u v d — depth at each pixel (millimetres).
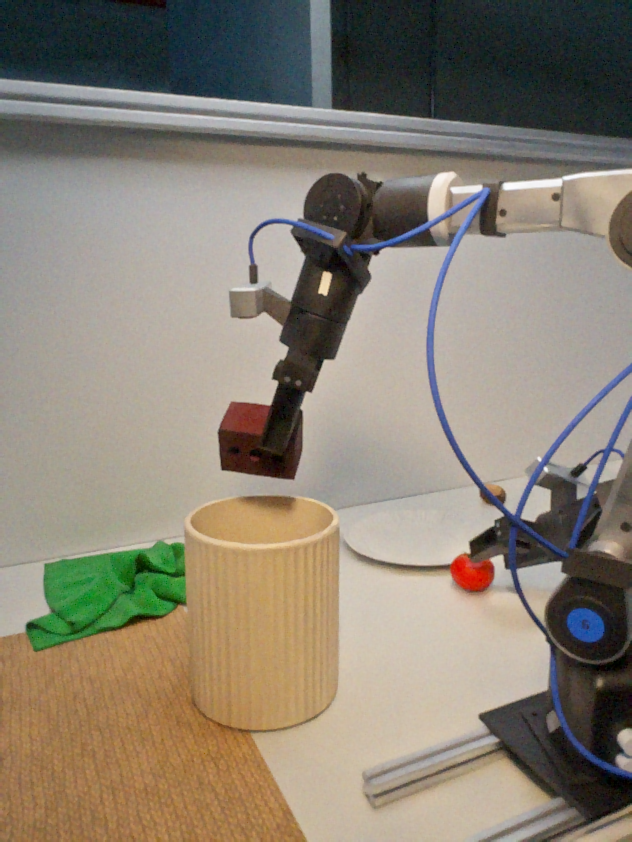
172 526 1070
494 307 1262
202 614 600
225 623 585
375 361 1174
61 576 926
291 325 595
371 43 2231
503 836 463
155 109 924
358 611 819
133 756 571
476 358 1265
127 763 562
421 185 522
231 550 569
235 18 1480
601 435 1439
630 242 427
